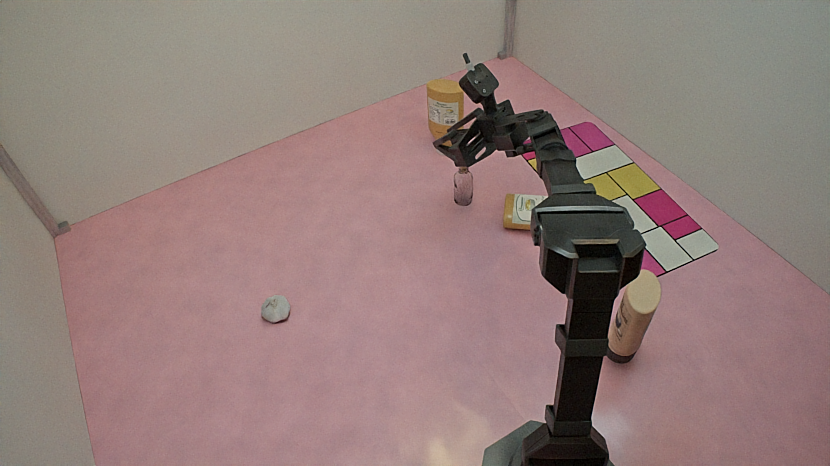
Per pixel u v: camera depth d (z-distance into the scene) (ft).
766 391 2.823
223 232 3.800
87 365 3.148
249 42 3.790
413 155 4.225
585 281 1.724
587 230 1.812
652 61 3.689
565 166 2.292
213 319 3.326
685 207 3.729
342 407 2.915
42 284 3.208
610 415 2.802
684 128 3.690
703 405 2.801
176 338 3.248
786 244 3.335
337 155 4.273
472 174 4.051
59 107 3.383
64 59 3.222
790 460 2.575
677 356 2.998
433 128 4.061
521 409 2.855
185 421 2.897
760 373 2.894
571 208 1.957
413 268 3.507
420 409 2.886
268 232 3.777
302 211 3.893
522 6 4.649
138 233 3.839
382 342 3.165
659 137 3.928
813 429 2.666
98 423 2.903
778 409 2.753
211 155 4.202
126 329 3.306
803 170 3.033
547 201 2.004
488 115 2.845
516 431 2.748
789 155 3.075
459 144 2.834
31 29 3.020
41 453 2.240
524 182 3.968
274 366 3.096
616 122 4.257
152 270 3.607
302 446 2.783
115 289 3.516
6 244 2.909
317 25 3.974
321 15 3.940
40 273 3.257
